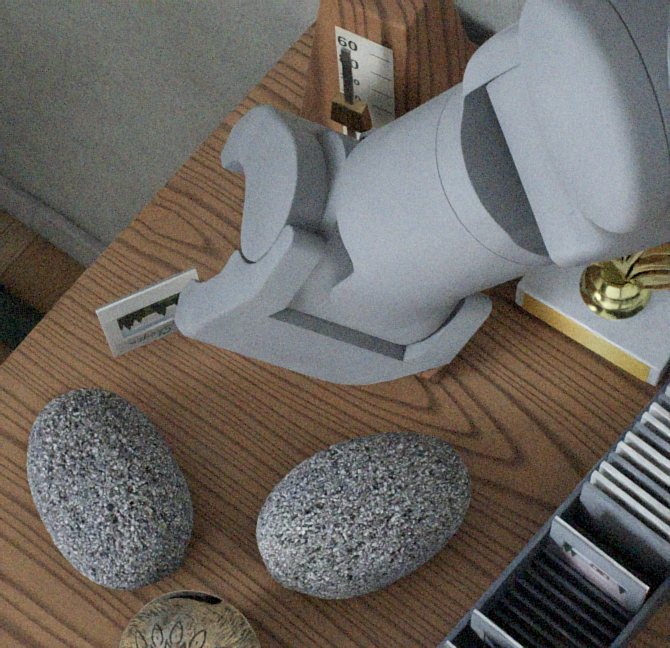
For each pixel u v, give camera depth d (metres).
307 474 0.743
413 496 0.733
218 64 1.171
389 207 0.544
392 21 0.645
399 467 0.738
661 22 0.390
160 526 0.739
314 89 0.719
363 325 0.610
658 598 0.719
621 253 0.479
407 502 0.732
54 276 1.753
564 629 0.748
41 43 1.364
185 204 0.857
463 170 0.507
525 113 0.476
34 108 1.502
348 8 0.651
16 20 1.360
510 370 0.808
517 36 0.470
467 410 0.800
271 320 0.611
